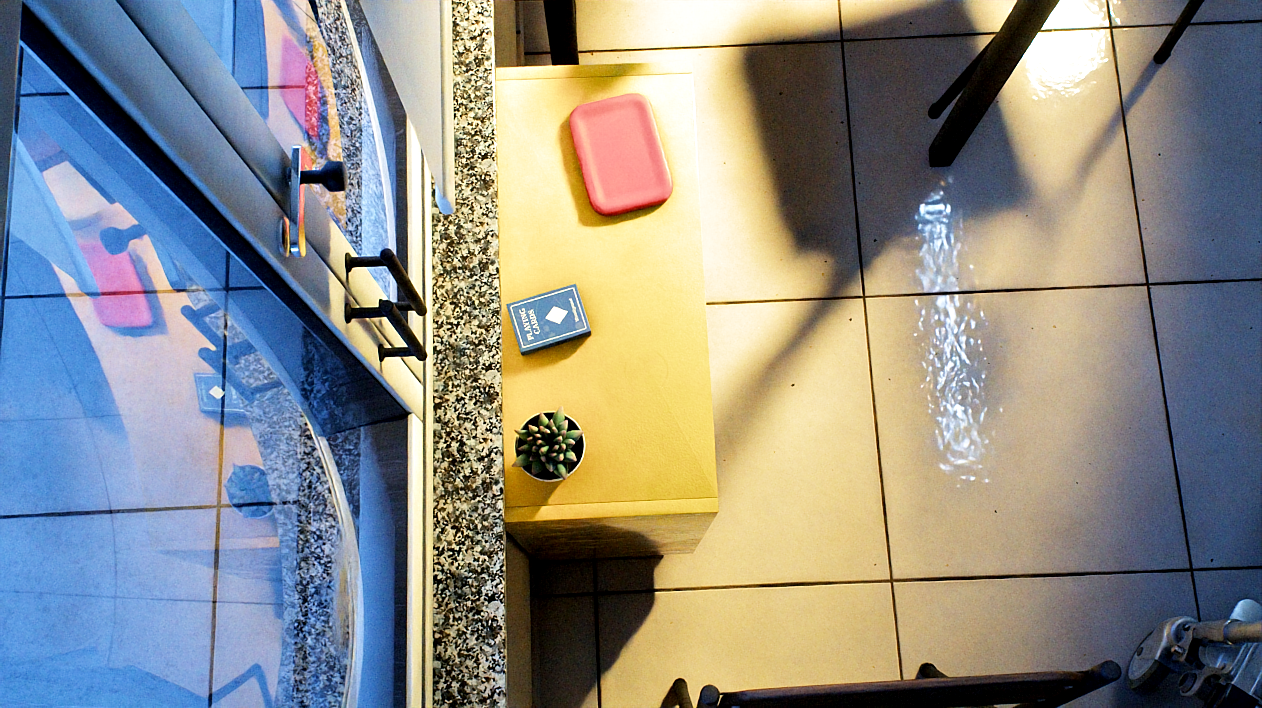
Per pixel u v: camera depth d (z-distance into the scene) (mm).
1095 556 2177
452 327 1365
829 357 2258
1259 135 2369
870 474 2207
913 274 2297
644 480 1497
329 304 909
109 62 532
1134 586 2166
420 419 1298
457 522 1314
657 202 1573
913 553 2175
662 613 2145
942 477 2207
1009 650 2137
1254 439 2230
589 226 1575
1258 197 2339
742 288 2288
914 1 2430
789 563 2168
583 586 2155
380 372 1088
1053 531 2187
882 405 2237
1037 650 2138
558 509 1488
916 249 2309
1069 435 2228
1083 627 2148
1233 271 2304
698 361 1534
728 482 2201
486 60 1442
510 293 1552
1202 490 2207
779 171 2344
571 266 1562
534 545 1808
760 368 2251
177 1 620
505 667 1281
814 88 2385
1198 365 2261
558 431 1432
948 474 2209
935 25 2418
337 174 789
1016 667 2131
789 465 2209
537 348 1521
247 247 737
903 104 2378
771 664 2127
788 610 2149
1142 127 2371
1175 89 2390
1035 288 2293
